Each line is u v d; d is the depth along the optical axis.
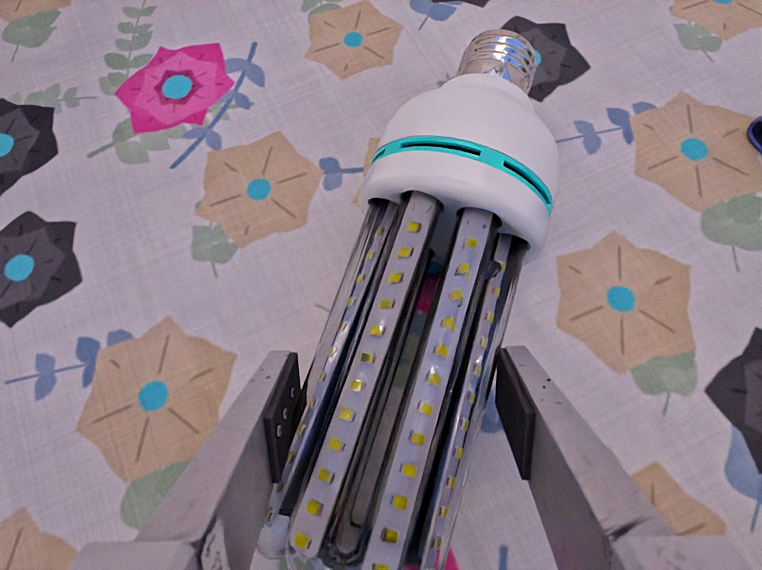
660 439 0.160
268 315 0.180
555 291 0.179
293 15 0.230
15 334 0.181
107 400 0.171
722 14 0.220
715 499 0.153
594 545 0.077
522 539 0.152
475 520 0.154
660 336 0.171
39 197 0.201
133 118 0.213
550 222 0.188
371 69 0.217
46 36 0.232
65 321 0.182
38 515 0.159
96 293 0.185
